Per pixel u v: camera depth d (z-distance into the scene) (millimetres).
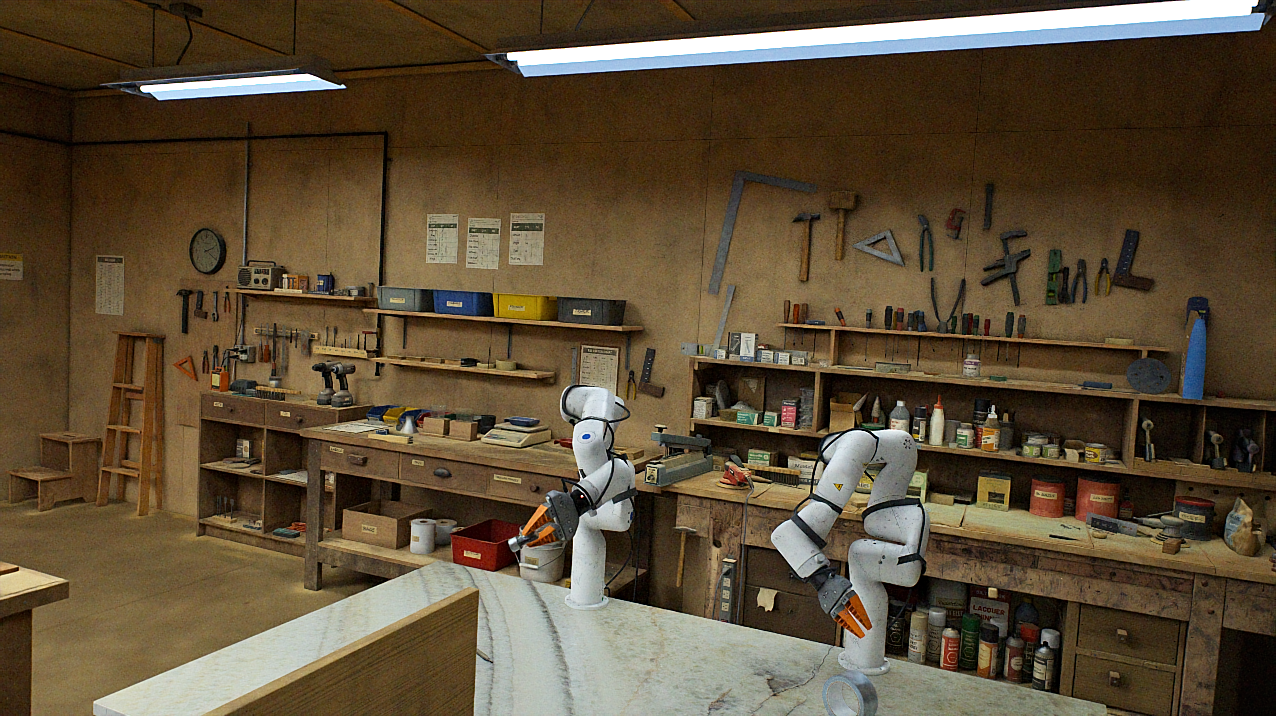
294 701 888
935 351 3778
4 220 5768
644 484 3666
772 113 4038
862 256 3892
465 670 1173
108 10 4158
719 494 3528
